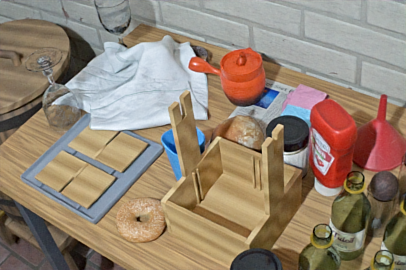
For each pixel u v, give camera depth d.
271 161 0.740
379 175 0.796
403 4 0.928
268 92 1.135
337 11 1.025
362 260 0.838
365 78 1.088
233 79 1.060
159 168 1.027
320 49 1.112
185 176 0.880
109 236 0.932
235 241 0.799
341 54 1.088
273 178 0.769
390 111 1.056
